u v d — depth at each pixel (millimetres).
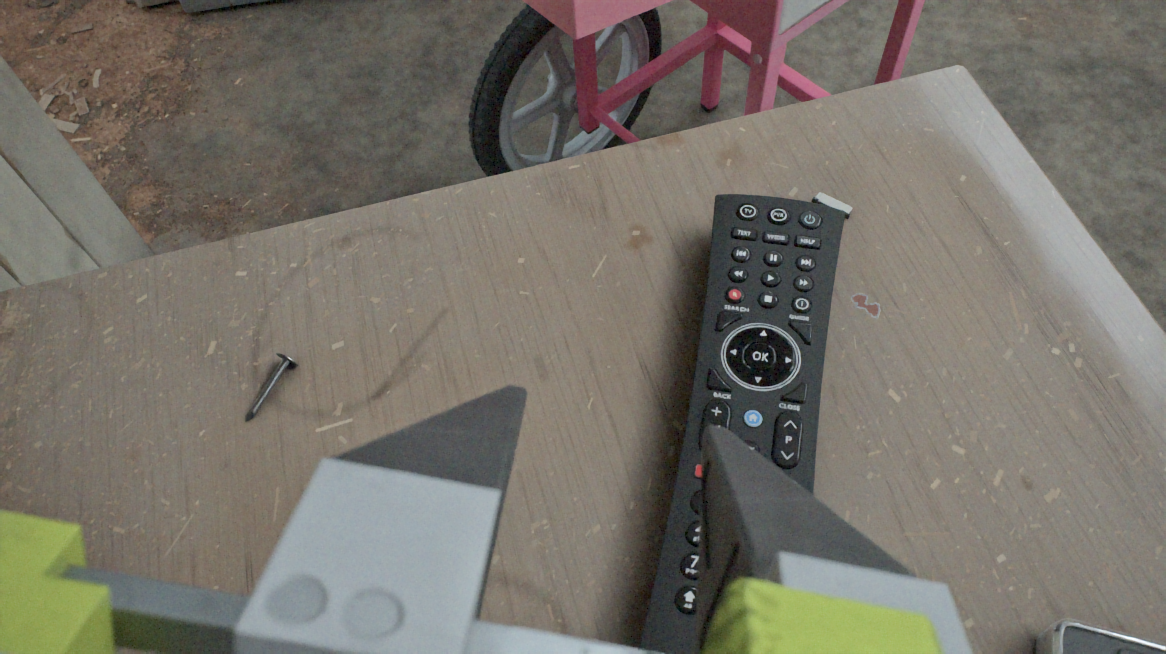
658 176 424
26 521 107
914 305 378
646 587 319
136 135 1675
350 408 364
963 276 385
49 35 1841
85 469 355
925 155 423
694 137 436
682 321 379
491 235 409
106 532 340
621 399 361
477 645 96
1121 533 322
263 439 358
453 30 1796
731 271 364
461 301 390
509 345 377
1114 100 1610
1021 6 1756
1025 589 313
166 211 1570
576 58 1312
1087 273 383
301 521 101
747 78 1684
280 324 388
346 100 1701
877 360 365
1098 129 1575
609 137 1544
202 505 344
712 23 1479
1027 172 415
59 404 371
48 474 354
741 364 340
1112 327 368
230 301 396
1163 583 312
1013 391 355
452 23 1807
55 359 383
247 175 1608
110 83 1755
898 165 421
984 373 360
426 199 422
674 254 399
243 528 338
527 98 1682
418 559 100
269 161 1624
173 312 394
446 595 96
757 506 143
